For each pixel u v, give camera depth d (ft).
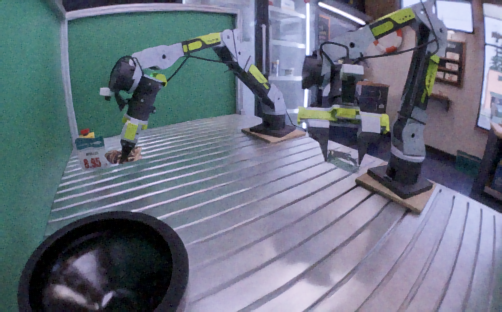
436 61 1.107
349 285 0.842
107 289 0.719
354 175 1.835
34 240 0.860
